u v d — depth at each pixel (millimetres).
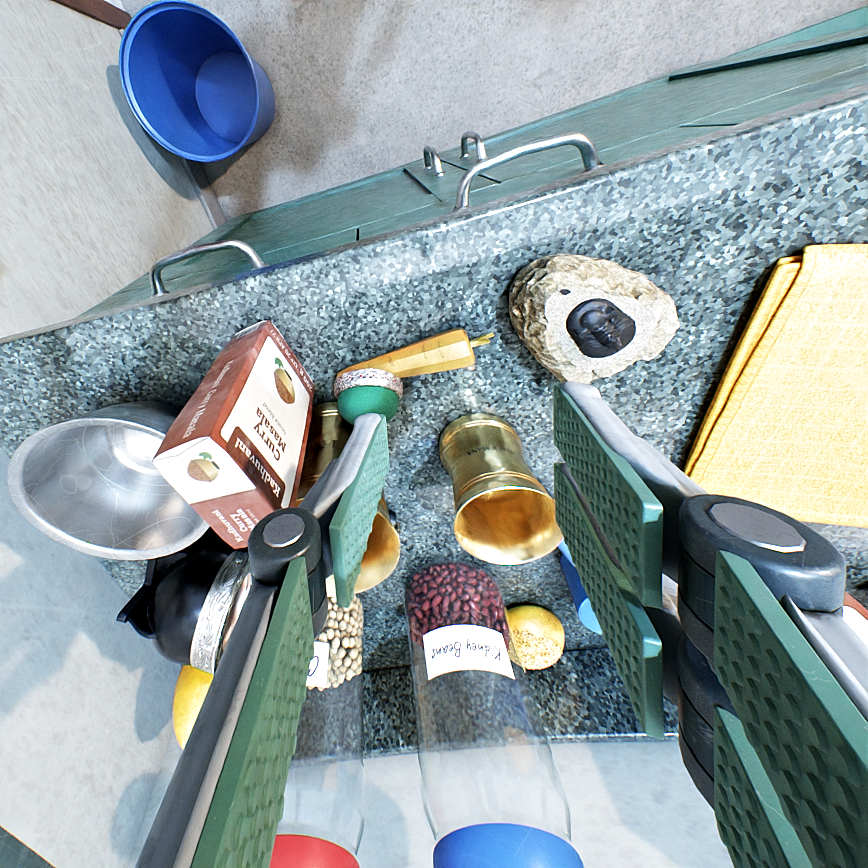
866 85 282
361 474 137
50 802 438
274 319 342
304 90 1024
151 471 418
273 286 329
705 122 440
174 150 831
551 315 279
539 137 765
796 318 314
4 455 453
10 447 408
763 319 319
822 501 387
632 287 294
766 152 281
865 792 53
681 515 89
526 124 947
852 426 355
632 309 286
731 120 415
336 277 324
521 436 388
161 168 917
